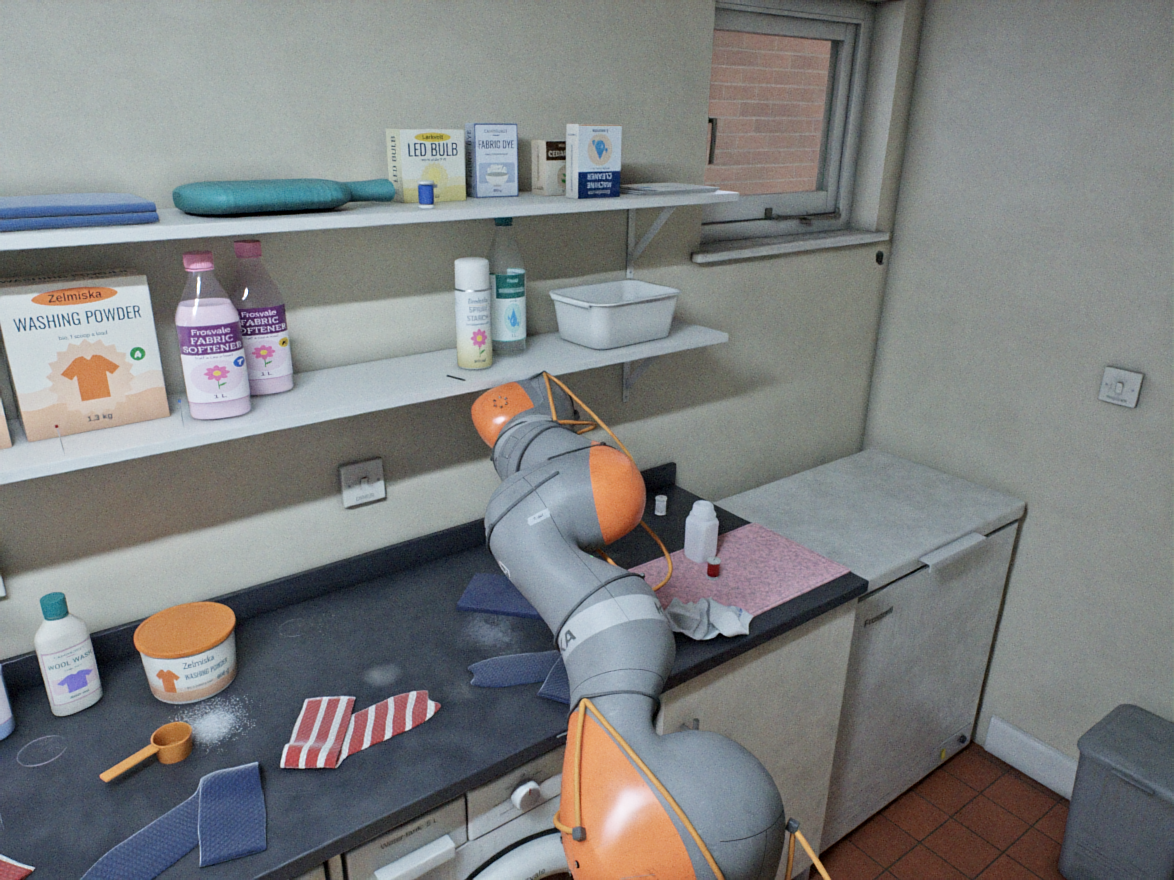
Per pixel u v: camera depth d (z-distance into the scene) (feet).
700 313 6.978
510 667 4.869
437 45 5.001
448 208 4.584
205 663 4.512
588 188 5.192
